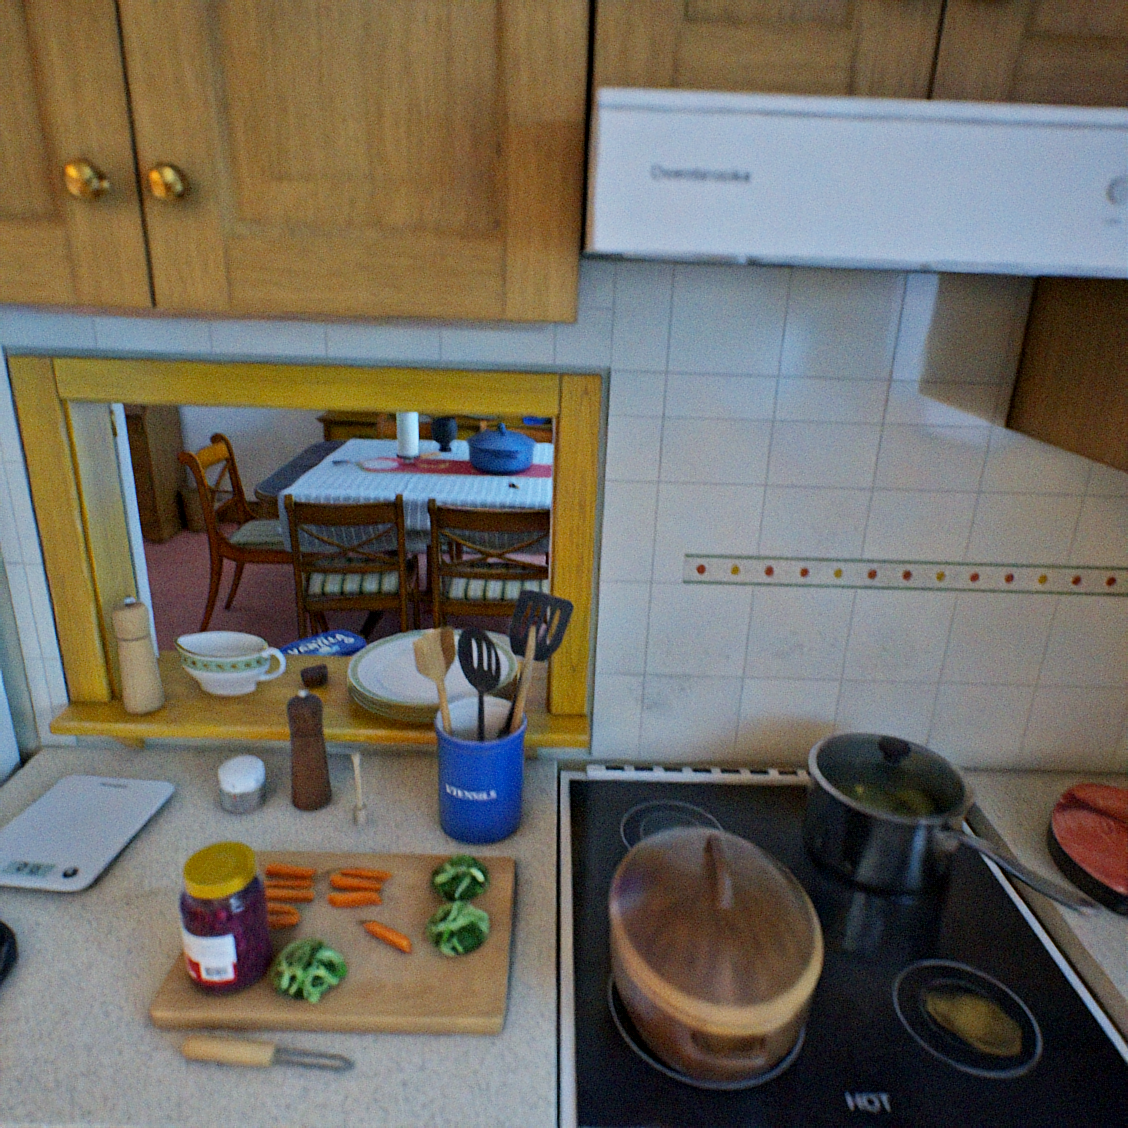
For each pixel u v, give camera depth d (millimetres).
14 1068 807
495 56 738
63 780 1210
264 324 1108
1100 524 1212
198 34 723
